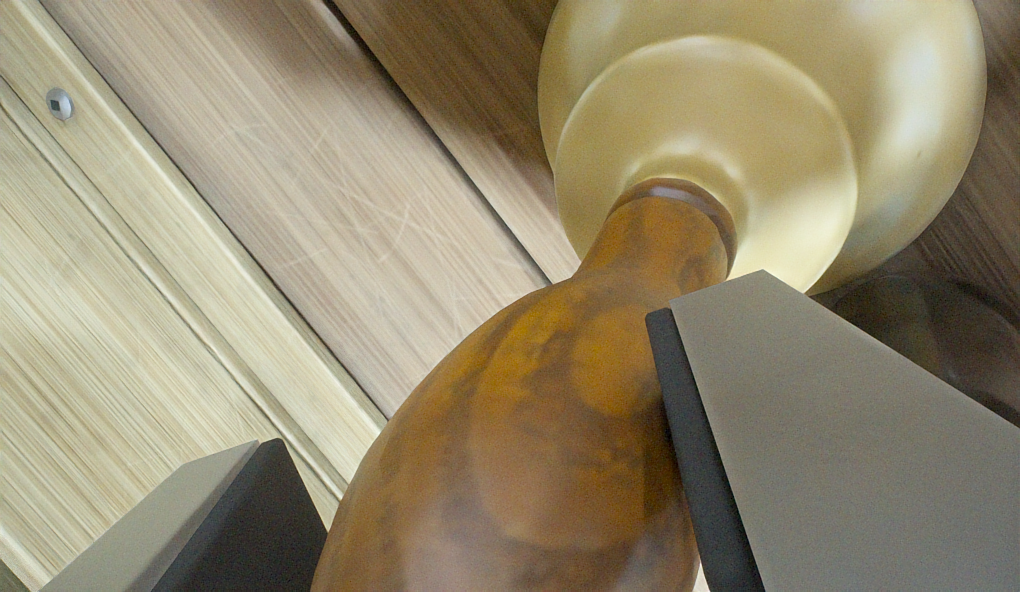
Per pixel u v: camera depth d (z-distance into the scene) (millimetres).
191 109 224
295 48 206
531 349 65
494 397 60
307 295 237
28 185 225
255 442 69
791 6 136
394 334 232
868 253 170
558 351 65
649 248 95
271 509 64
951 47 151
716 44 123
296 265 234
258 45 209
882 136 140
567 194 138
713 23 129
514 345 66
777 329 50
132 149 228
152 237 239
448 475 55
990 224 169
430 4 190
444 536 52
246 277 233
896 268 179
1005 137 162
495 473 54
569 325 69
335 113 210
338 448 248
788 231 125
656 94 125
